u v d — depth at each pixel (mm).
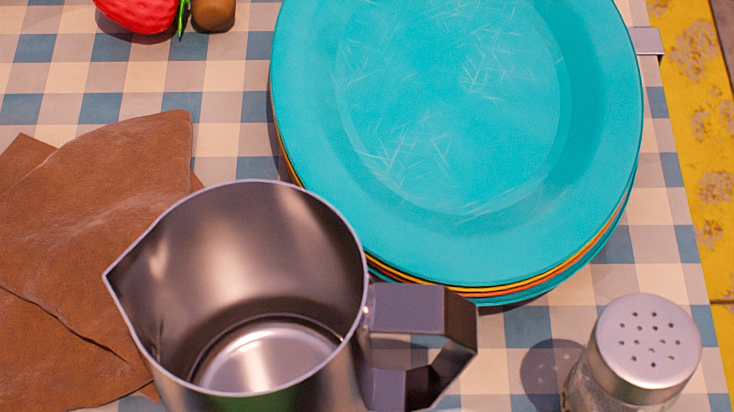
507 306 462
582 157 468
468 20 530
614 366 348
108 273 341
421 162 480
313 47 508
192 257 388
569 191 455
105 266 449
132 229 455
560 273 444
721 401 434
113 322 439
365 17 532
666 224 485
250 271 419
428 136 488
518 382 441
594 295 464
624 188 450
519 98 500
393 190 468
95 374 441
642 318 358
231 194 366
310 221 375
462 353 371
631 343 352
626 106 478
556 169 471
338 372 335
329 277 407
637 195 494
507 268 430
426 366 415
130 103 534
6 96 538
